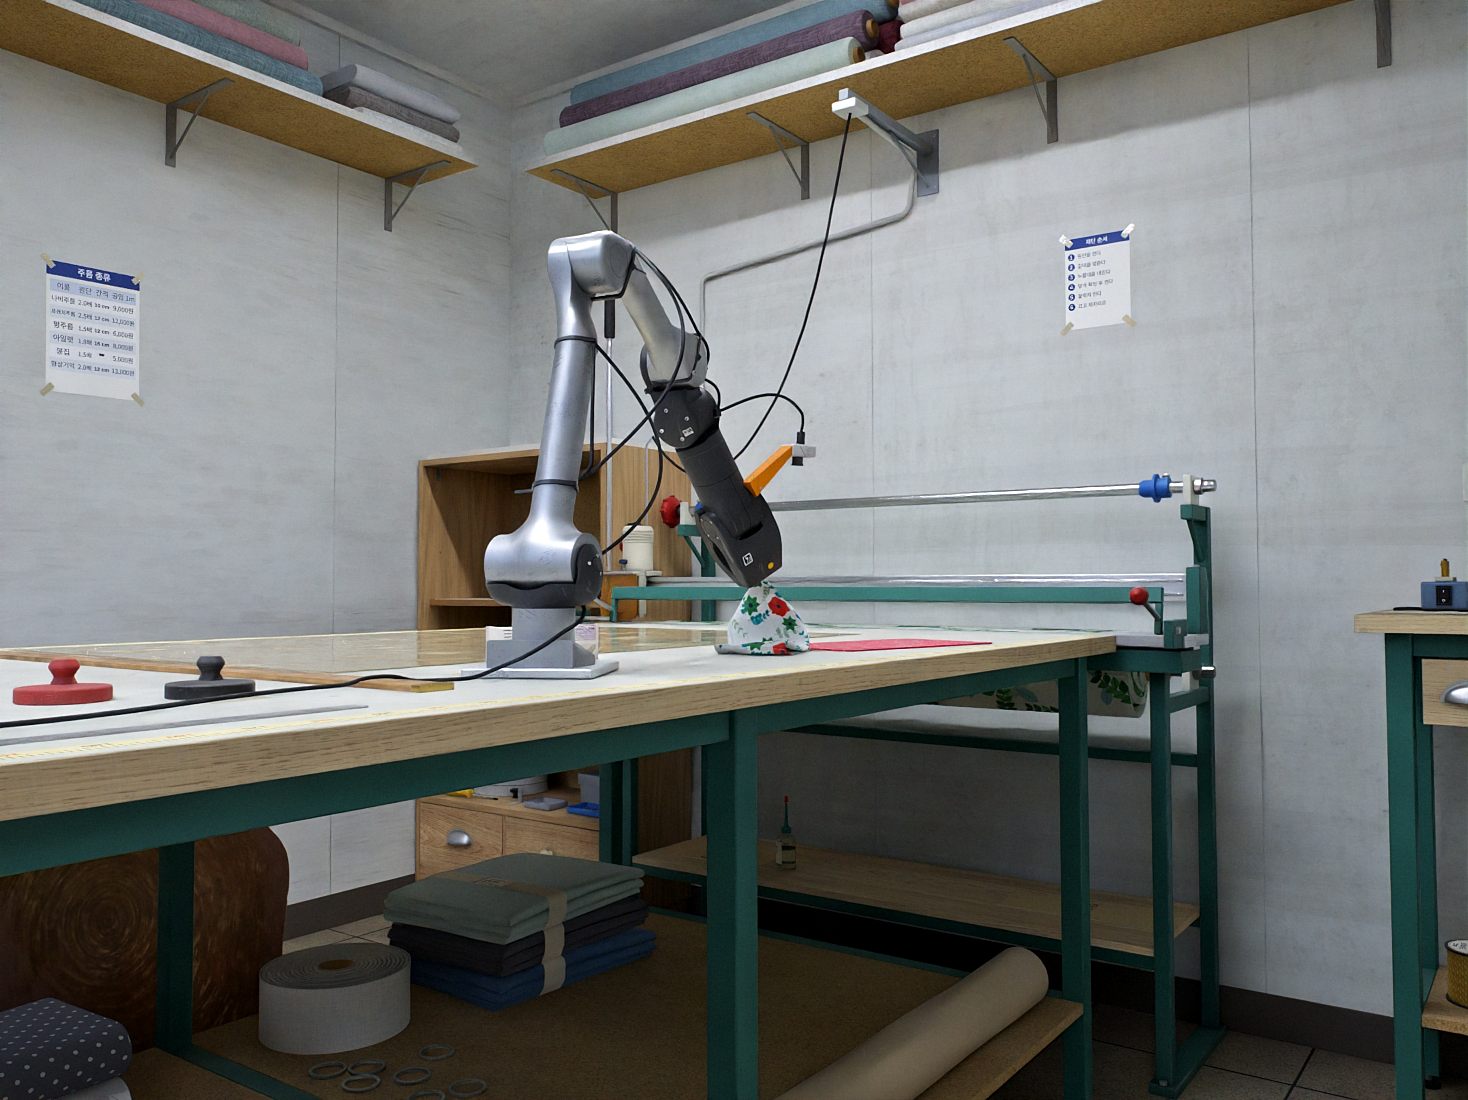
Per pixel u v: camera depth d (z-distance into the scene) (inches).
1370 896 90.24
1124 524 102.14
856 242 118.85
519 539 47.25
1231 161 97.84
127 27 97.60
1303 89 94.76
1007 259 109.24
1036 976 77.52
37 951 72.52
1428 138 89.49
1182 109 100.31
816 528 120.62
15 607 100.44
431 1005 79.98
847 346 119.11
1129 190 102.76
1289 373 94.73
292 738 29.48
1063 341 105.85
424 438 136.78
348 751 30.82
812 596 95.68
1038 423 107.00
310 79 113.52
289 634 121.79
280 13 122.71
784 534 122.91
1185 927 91.35
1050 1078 86.56
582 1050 72.21
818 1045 72.91
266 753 28.89
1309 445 93.70
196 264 114.49
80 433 105.18
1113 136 103.74
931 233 113.94
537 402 144.95
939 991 82.51
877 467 116.65
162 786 26.75
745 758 48.21
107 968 76.44
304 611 123.29
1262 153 96.44
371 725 31.42
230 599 116.53
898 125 108.45
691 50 122.49
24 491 101.25
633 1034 74.75
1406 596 89.43
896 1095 61.20
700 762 128.47
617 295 51.26
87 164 106.26
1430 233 89.22
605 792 106.14
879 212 117.40
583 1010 78.98
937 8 102.50
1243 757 95.89
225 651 63.24
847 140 119.84
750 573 61.54
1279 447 95.00
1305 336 94.12
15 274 101.09
